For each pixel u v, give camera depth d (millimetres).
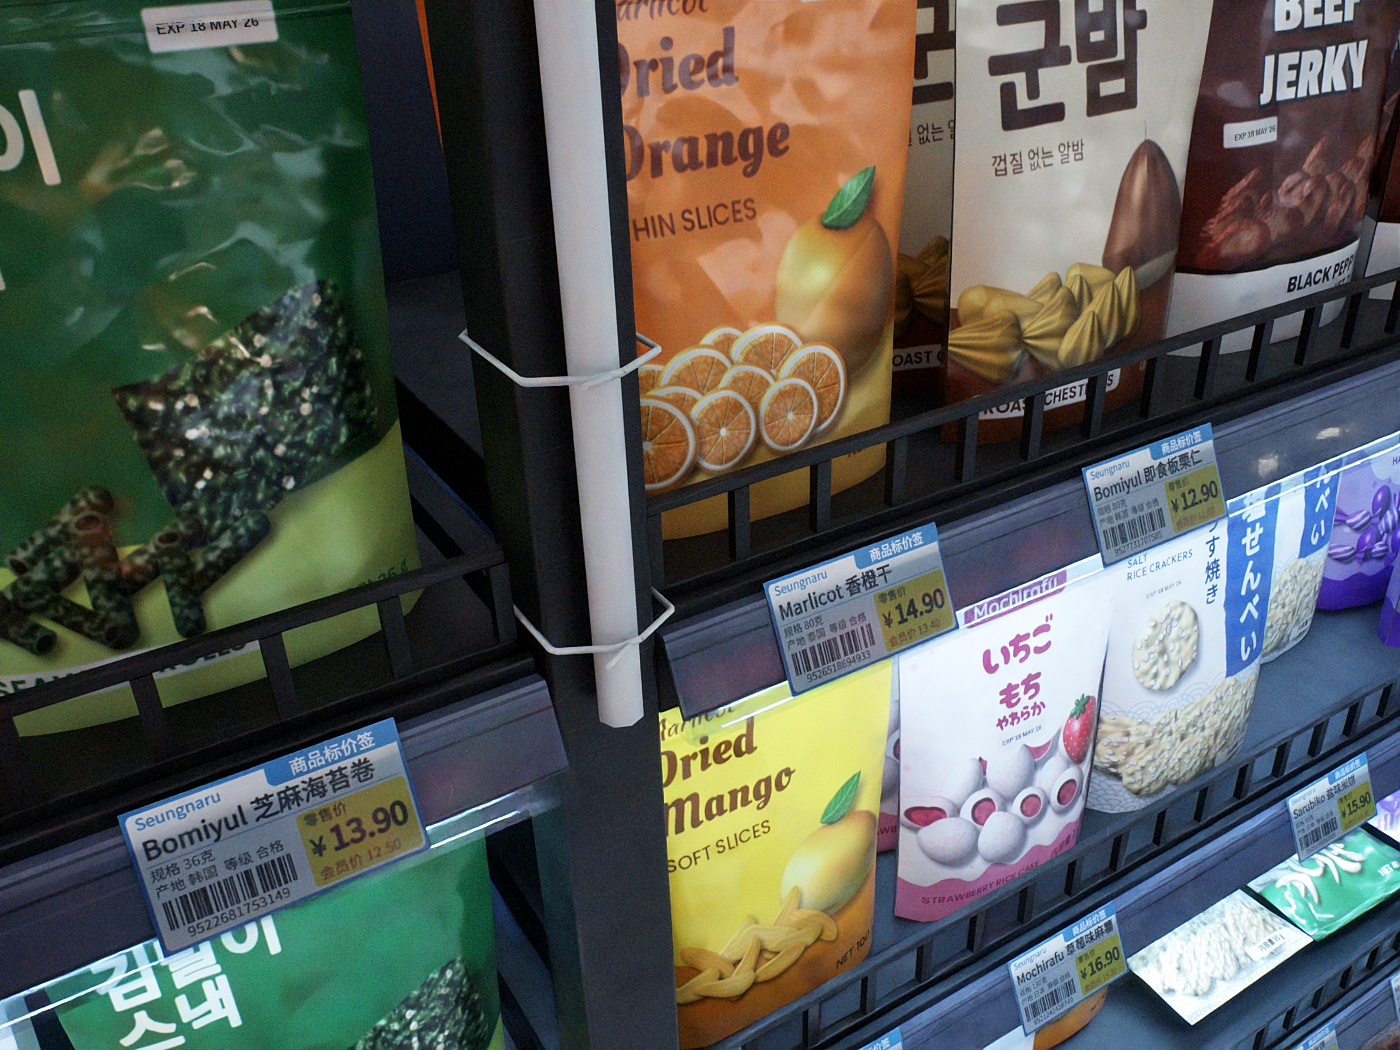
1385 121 615
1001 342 446
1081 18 421
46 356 296
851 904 541
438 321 609
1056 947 580
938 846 566
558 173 278
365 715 329
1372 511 781
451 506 466
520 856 637
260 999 410
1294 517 726
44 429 299
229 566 327
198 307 308
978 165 418
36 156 284
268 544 331
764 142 375
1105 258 452
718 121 366
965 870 576
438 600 381
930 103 466
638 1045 443
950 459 456
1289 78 500
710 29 358
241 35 299
